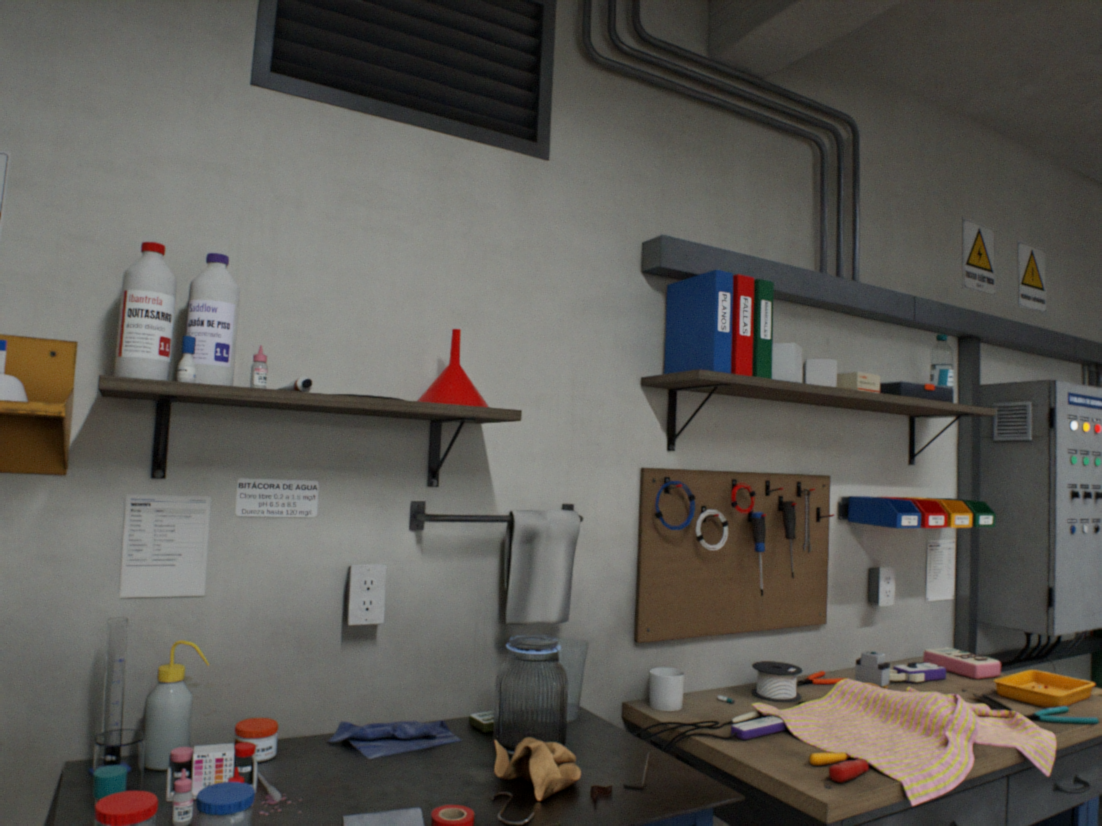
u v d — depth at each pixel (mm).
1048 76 2315
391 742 1420
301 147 1490
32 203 1260
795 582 2084
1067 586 2325
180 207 1377
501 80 1753
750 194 2082
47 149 1273
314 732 1458
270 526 1435
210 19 1412
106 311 1311
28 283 1253
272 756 1311
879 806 1335
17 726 1218
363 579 1466
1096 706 1857
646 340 1887
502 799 1199
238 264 1424
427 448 1596
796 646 2103
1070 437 2364
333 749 1371
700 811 1236
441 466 1567
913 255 2431
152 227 1352
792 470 2119
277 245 1461
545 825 1107
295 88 1483
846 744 1550
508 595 1574
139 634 1317
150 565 1328
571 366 1777
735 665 1990
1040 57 2213
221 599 1386
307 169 1494
